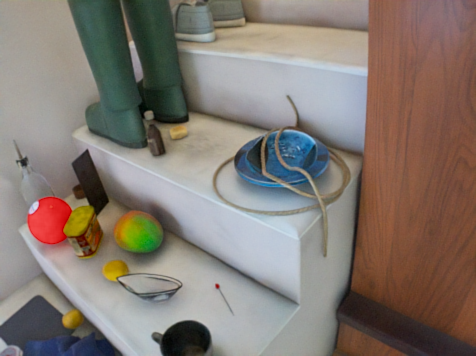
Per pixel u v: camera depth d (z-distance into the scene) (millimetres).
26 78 899
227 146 833
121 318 702
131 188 938
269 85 812
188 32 934
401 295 755
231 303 702
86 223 835
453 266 628
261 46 825
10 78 867
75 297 836
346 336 901
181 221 838
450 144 526
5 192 945
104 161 972
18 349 822
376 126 602
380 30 512
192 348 622
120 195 1017
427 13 453
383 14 496
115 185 1005
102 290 768
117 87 793
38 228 841
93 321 846
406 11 471
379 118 591
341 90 697
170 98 927
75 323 878
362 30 861
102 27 714
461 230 582
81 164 922
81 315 897
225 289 732
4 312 965
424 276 687
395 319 775
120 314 710
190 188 735
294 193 662
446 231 605
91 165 959
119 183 977
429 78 499
